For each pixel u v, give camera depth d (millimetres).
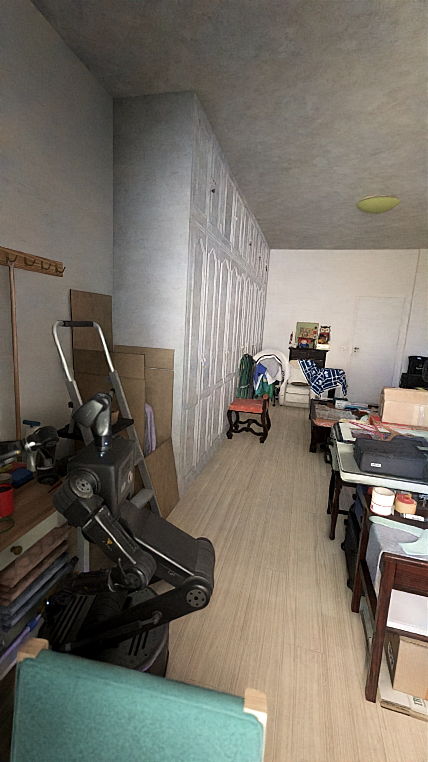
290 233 5940
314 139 2932
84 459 1251
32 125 1880
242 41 1969
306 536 2592
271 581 2124
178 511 2825
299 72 2180
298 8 1755
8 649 1380
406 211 4576
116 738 577
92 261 2485
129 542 1137
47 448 1400
